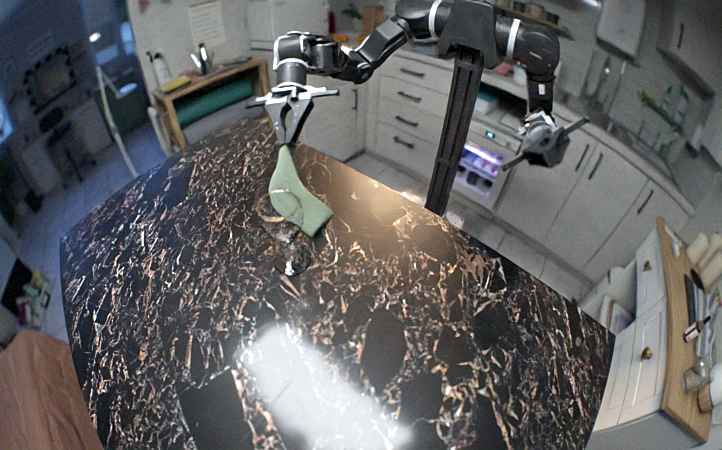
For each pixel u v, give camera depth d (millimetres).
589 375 329
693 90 456
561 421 287
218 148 780
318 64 487
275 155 739
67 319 372
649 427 241
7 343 771
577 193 1100
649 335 407
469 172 1655
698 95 435
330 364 382
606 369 327
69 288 424
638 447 273
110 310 407
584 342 373
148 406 303
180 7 947
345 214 586
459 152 720
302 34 433
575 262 1290
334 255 515
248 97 1453
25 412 253
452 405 335
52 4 885
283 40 417
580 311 417
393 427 319
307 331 416
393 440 306
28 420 242
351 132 1842
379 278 483
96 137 2379
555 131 322
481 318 427
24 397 283
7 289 803
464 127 645
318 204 529
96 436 501
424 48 1347
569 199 1153
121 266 480
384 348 399
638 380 356
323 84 1410
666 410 192
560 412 298
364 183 655
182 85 1052
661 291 425
